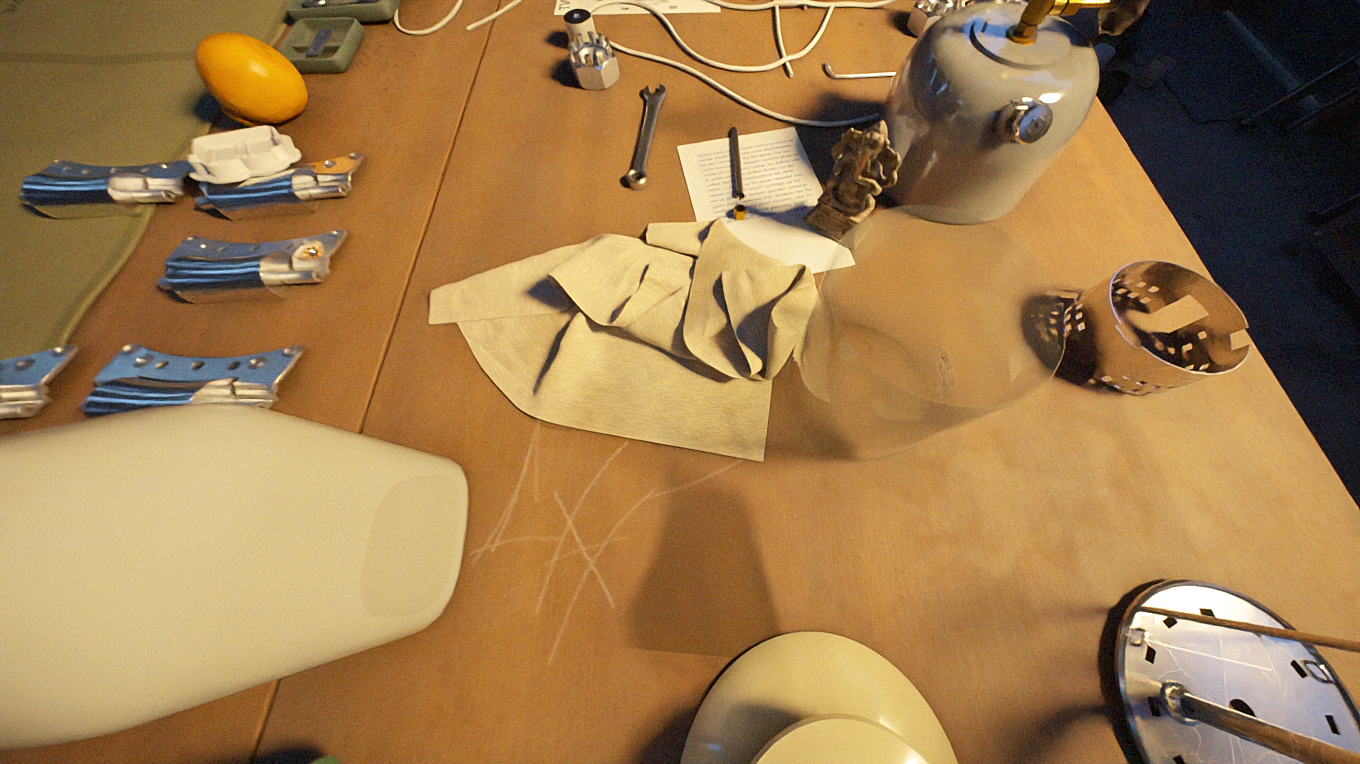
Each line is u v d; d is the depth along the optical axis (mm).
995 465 278
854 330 320
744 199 374
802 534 260
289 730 219
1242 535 261
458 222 363
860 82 445
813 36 479
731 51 467
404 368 305
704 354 300
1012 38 291
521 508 266
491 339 314
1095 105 431
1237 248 1429
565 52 465
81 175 368
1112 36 1784
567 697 226
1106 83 1678
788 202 373
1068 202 376
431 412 291
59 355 297
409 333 317
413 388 299
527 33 479
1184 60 1858
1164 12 2027
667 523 262
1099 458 280
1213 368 280
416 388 299
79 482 112
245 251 338
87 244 349
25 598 101
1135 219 368
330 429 185
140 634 115
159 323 320
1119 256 351
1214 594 242
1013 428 289
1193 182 1557
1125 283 320
